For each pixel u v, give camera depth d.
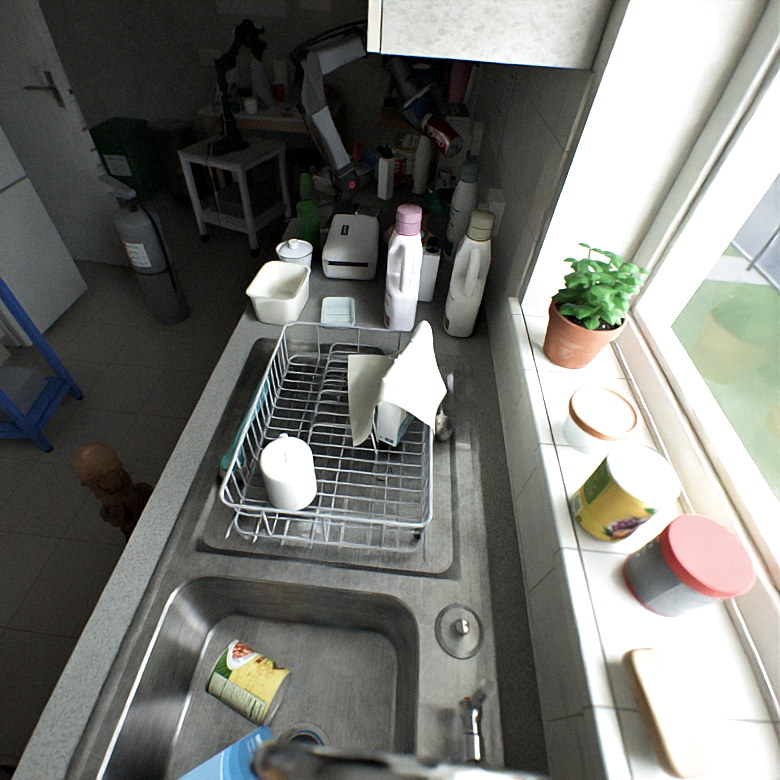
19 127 2.186
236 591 0.639
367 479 0.730
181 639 0.614
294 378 0.888
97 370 2.106
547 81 0.747
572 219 0.677
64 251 2.300
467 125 1.494
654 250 0.654
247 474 0.723
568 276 0.603
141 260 2.072
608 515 0.458
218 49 2.943
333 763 0.221
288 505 0.644
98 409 1.937
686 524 0.406
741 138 0.516
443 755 0.478
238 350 0.934
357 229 1.160
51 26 2.728
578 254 0.720
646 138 0.583
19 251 2.025
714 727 0.372
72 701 0.497
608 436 0.521
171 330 2.341
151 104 3.241
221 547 0.637
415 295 0.926
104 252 2.697
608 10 0.527
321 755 0.227
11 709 1.178
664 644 0.418
